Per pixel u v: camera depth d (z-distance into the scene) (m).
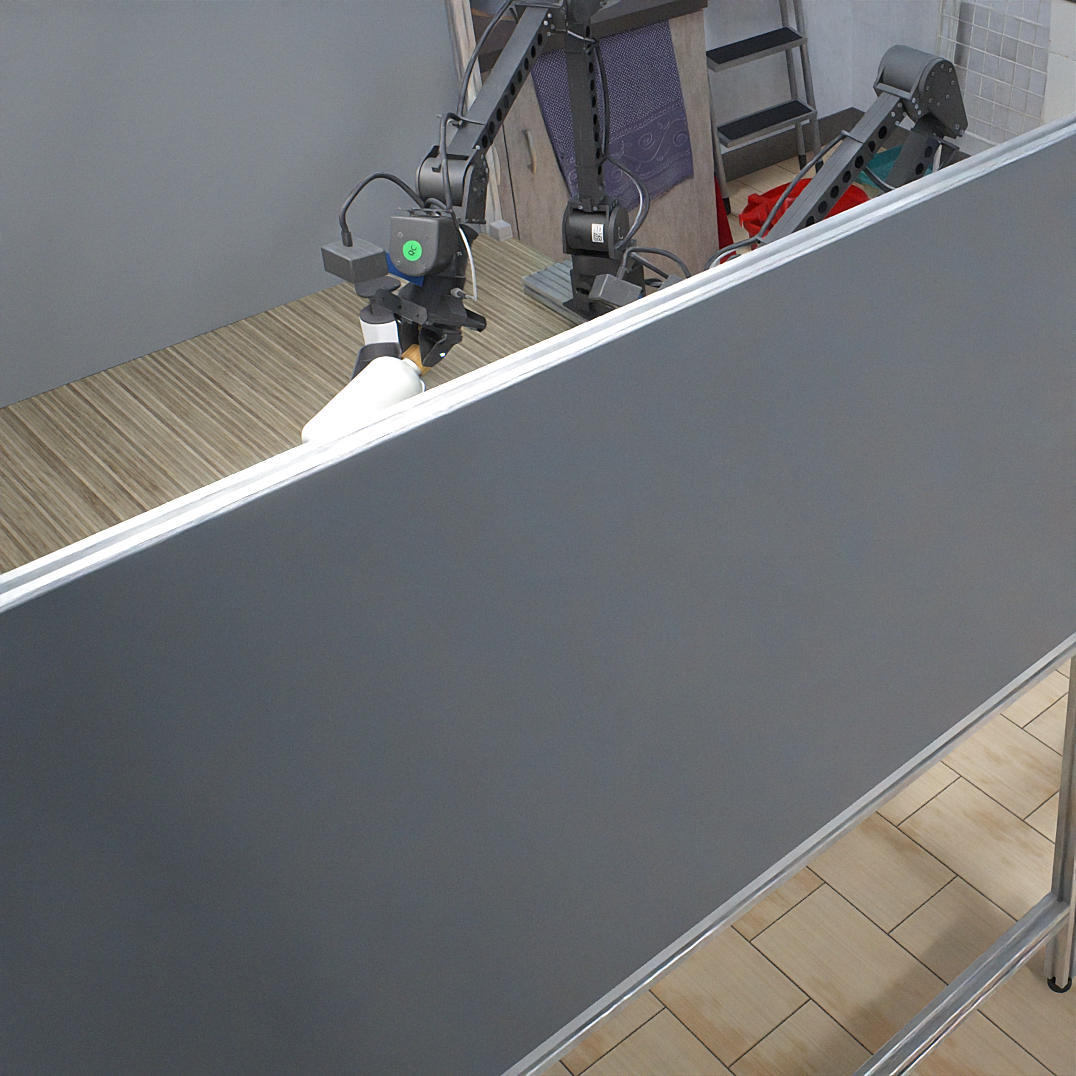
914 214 1.361
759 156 4.959
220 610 0.988
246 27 2.336
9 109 2.135
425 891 1.230
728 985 2.420
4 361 2.261
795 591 1.446
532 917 1.342
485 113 1.960
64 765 0.948
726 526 1.334
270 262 2.514
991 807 2.740
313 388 2.348
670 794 1.423
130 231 2.325
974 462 1.592
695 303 1.201
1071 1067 2.314
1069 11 3.855
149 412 2.283
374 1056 1.260
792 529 1.405
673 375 1.213
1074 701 2.095
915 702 1.692
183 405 2.301
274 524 0.993
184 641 0.977
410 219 1.816
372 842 1.166
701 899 1.528
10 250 2.207
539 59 3.524
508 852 1.286
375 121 2.557
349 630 1.072
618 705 1.318
